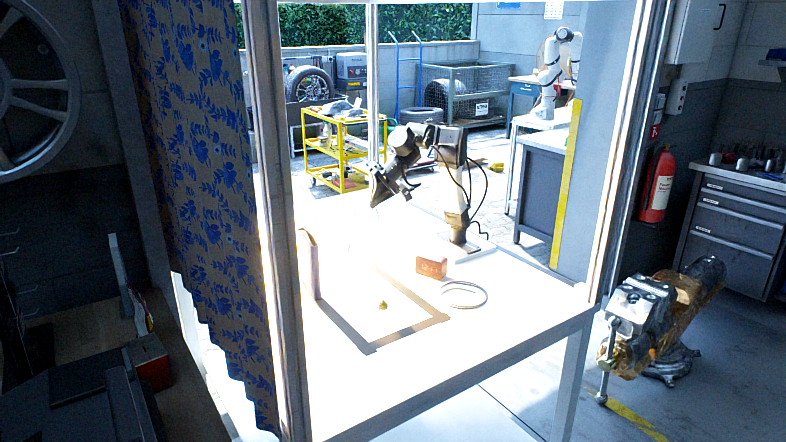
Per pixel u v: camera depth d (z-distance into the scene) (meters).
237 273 0.927
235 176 0.838
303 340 0.917
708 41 2.702
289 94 5.965
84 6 1.239
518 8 7.206
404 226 2.062
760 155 3.000
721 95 3.265
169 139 1.215
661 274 2.567
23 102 1.090
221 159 0.908
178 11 0.893
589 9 2.859
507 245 3.905
